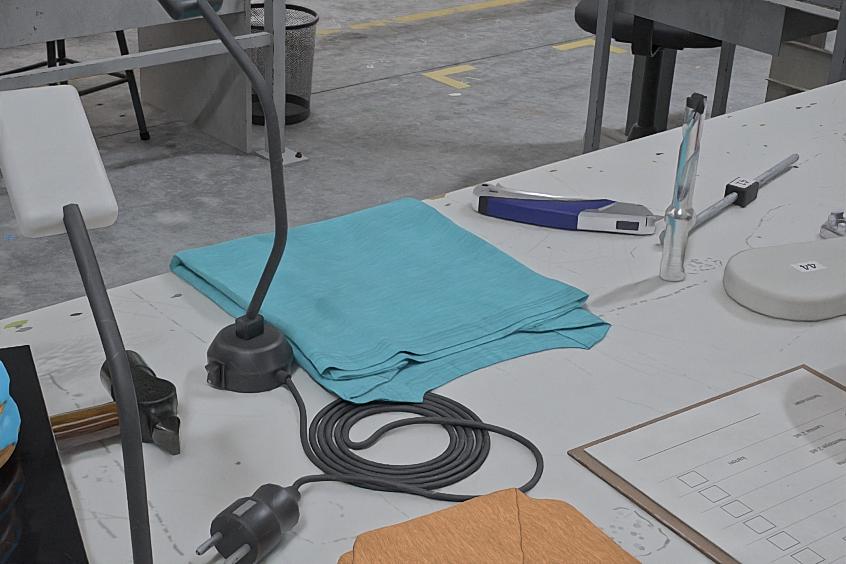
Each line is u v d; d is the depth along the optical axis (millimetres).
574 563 738
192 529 764
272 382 906
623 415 901
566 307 1023
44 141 546
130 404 505
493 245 1145
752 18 2249
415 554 733
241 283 1031
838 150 1411
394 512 789
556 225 1180
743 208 1249
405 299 1024
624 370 957
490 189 1212
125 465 512
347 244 1120
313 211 3177
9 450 761
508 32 4727
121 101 3841
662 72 3487
